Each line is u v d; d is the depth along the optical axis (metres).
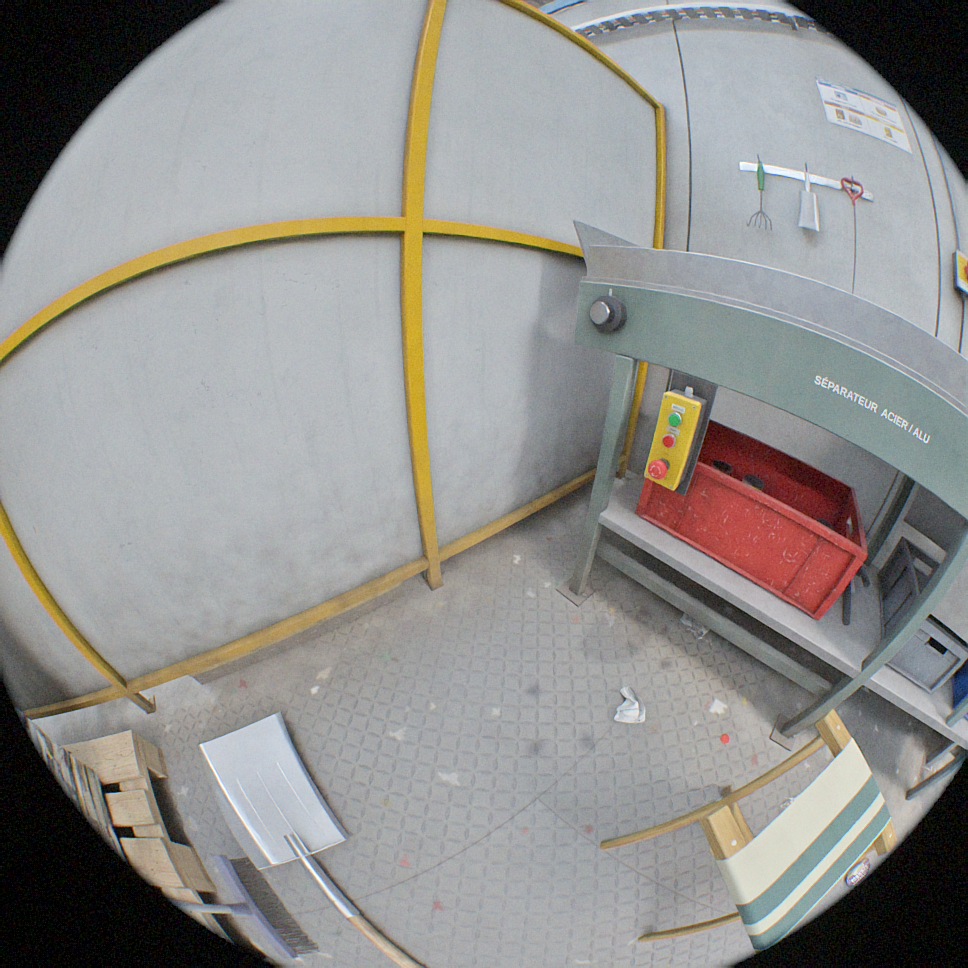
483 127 0.527
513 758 0.603
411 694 0.740
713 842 0.163
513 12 0.286
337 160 0.400
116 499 0.344
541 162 0.672
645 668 0.816
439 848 0.382
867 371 0.305
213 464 0.500
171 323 0.344
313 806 0.397
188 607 0.520
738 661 0.783
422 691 0.752
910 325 0.212
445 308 0.726
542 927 0.190
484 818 0.462
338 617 0.882
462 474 0.989
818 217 0.577
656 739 0.617
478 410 0.929
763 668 0.737
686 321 0.555
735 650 0.821
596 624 0.967
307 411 0.611
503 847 0.396
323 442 0.663
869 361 0.296
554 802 0.498
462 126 0.499
